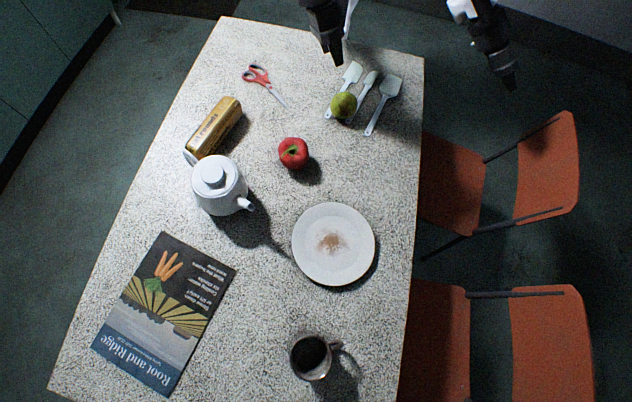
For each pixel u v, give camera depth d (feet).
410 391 2.489
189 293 1.839
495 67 1.988
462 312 2.772
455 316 2.758
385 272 1.960
